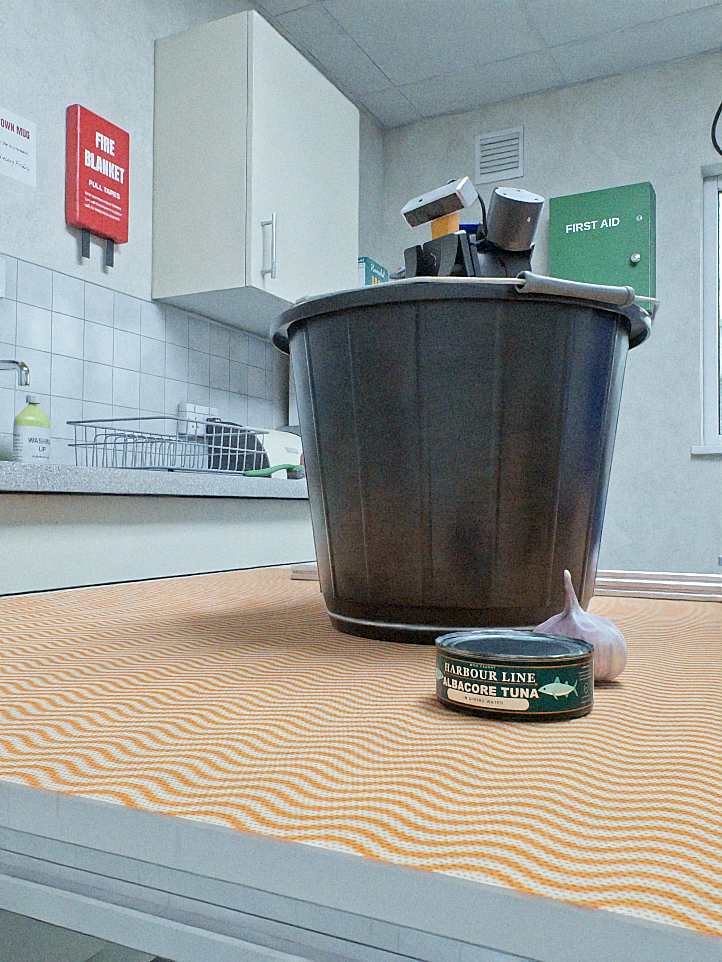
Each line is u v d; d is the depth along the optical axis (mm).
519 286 574
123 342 2162
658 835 270
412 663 561
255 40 2153
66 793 305
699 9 2746
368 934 261
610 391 662
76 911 314
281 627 723
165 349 2309
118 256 2164
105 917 307
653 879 238
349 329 631
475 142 3395
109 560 1325
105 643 634
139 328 2217
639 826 278
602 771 335
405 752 357
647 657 593
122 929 304
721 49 2979
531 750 362
